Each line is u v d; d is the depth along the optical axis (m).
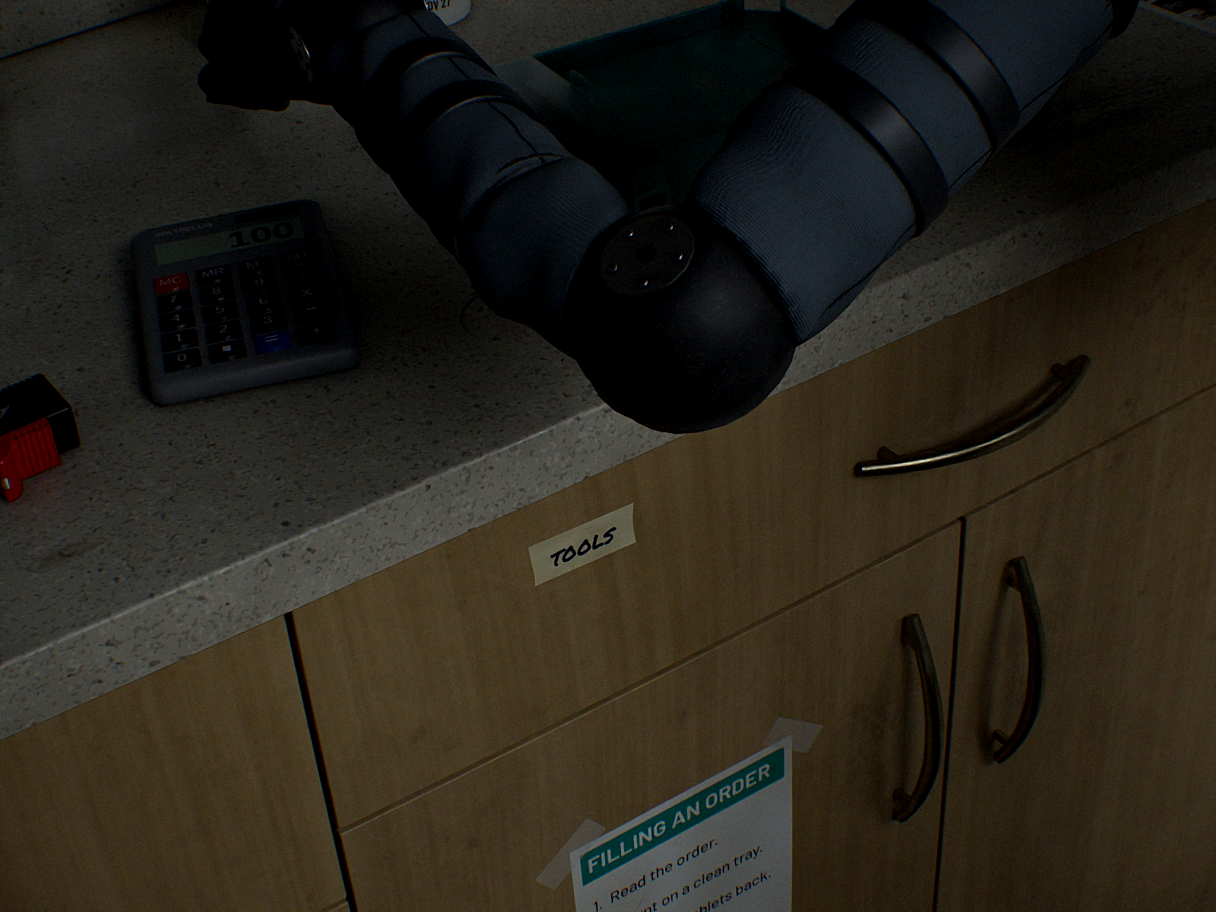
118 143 1.119
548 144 0.737
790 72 0.687
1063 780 1.298
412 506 0.827
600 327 0.661
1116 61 1.129
